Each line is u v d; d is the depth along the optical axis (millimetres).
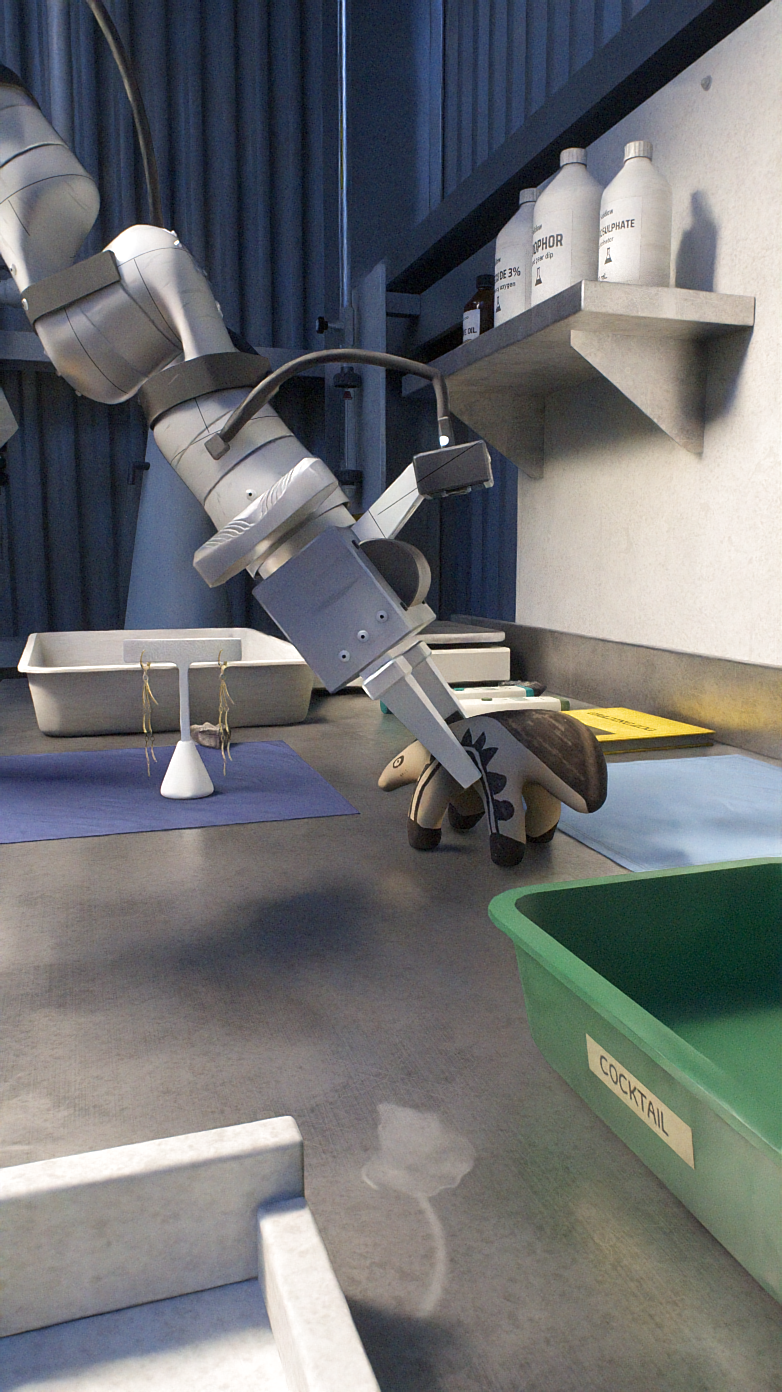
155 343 563
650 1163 272
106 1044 352
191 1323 208
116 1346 202
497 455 2049
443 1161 284
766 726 850
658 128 1142
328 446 2343
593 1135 297
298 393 2674
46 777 767
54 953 431
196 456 553
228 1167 214
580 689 1168
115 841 600
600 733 886
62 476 2521
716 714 917
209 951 434
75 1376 195
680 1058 236
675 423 1073
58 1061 340
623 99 1415
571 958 294
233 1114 308
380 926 464
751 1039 348
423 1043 353
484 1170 280
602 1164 283
